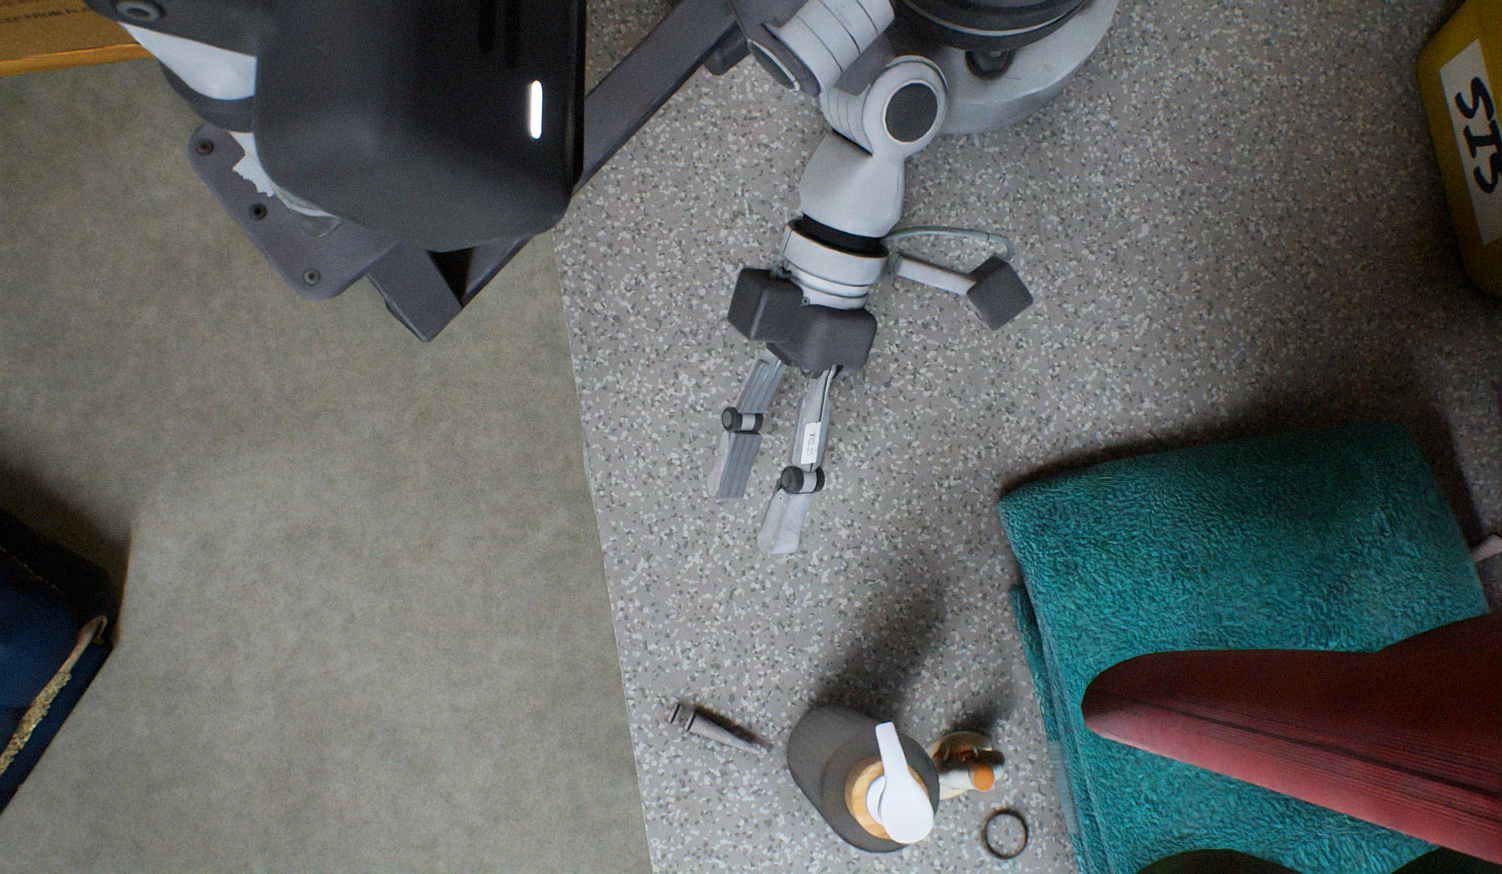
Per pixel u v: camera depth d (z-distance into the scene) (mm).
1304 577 631
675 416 679
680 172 697
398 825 1500
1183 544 636
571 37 289
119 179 1578
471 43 258
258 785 1495
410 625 1532
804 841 655
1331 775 299
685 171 697
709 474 618
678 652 663
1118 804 608
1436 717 277
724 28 559
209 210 1581
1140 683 429
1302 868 607
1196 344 705
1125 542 638
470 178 259
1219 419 700
